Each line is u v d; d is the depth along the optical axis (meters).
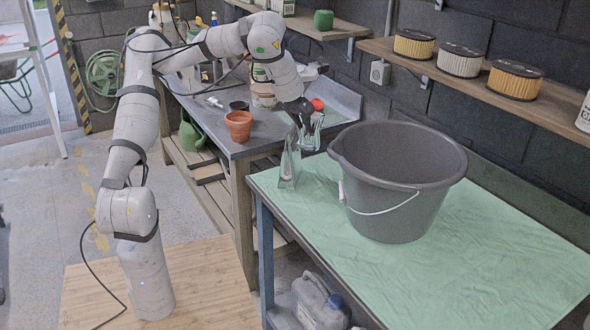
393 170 1.237
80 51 3.067
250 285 1.999
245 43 0.864
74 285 0.957
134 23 3.186
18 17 3.263
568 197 1.100
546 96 0.972
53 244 2.266
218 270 1.019
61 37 2.941
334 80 1.949
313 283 1.568
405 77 1.535
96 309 0.900
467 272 1.003
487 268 1.015
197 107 1.891
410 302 0.923
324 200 1.251
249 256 1.894
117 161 0.783
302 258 2.242
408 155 1.204
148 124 0.832
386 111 1.679
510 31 1.123
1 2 3.142
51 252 2.211
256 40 0.816
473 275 0.995
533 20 1.056
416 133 1.171
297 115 1.075
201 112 1.845
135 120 0.817
